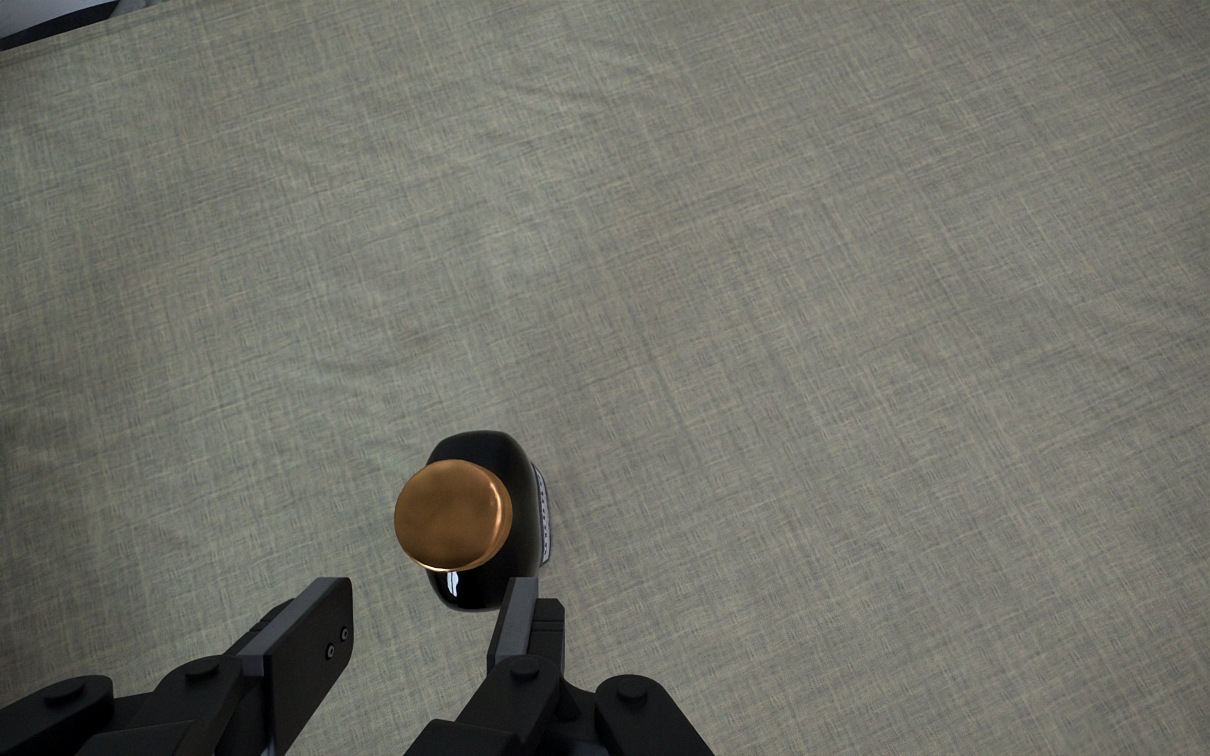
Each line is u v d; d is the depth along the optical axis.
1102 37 0.379
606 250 0.339
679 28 0.378
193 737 0.083
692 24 0.379
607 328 0.327
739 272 0.336
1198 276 0.338
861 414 0.316
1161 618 0.292
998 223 0.345
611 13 0.380
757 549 0.298
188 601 0.290
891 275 0.337
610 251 0.339
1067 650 0.288
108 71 0.366
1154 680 0.285
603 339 0.325
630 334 0.326
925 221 0.345
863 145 0.358
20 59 0.367
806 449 0.311
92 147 0.352
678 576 0.295
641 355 0.323
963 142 0.359
